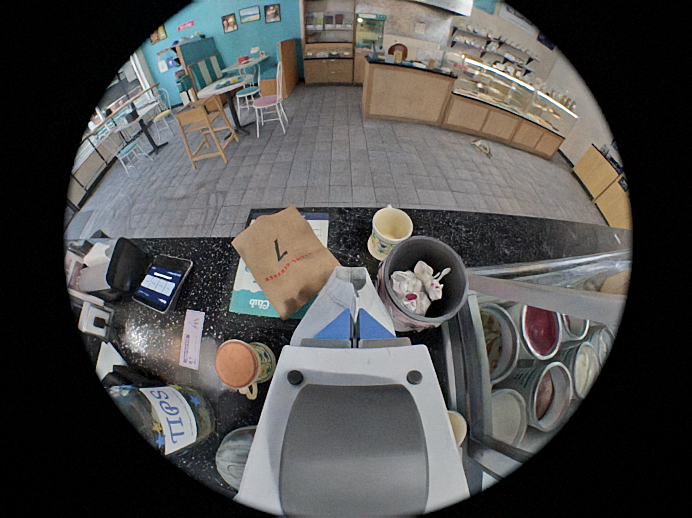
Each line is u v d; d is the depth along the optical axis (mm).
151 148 2371
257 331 386
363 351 74
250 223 536
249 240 475
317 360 70
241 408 291
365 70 2248
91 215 1537
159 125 2972
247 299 423
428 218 569
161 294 396
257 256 454
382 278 279
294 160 1962
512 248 526
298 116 2567
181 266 468
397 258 356
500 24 2023
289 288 436
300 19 2453
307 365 67
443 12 2149
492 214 598
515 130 2396
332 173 1858
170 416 178
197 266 492
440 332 398
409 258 370
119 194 1749
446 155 2176
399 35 2788
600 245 563
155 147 2233
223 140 2255
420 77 1993
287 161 1956
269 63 3236
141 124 1800
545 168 2461
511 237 549
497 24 2049
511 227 573
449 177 1937
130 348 326
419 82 2058
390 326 221
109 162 2172
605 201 1856
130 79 2036
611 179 1636
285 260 451
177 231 1453
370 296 204
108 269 304
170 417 177
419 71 1908
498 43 2437
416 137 2347
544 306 154
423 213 579
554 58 2135
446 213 584
